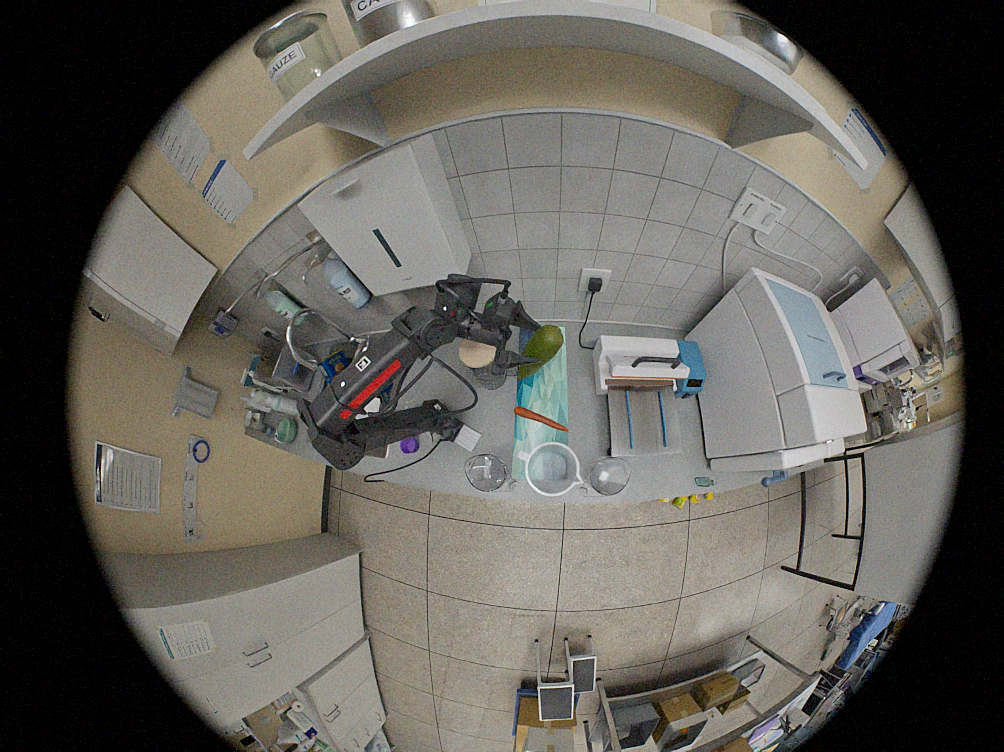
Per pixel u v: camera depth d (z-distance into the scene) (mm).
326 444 231
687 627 853
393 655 977
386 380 293
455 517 1381
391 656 971
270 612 410
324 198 207
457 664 956
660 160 210
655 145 187
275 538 884
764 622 617
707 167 185
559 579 1169
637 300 587
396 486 1490
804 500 794
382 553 1320
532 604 1122
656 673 728
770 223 208
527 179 297
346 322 747
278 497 1006
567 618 1056
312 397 776
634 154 215
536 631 1041
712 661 628
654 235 368
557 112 171
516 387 674
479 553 1283
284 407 676
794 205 139
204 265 226
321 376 801
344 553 1156
